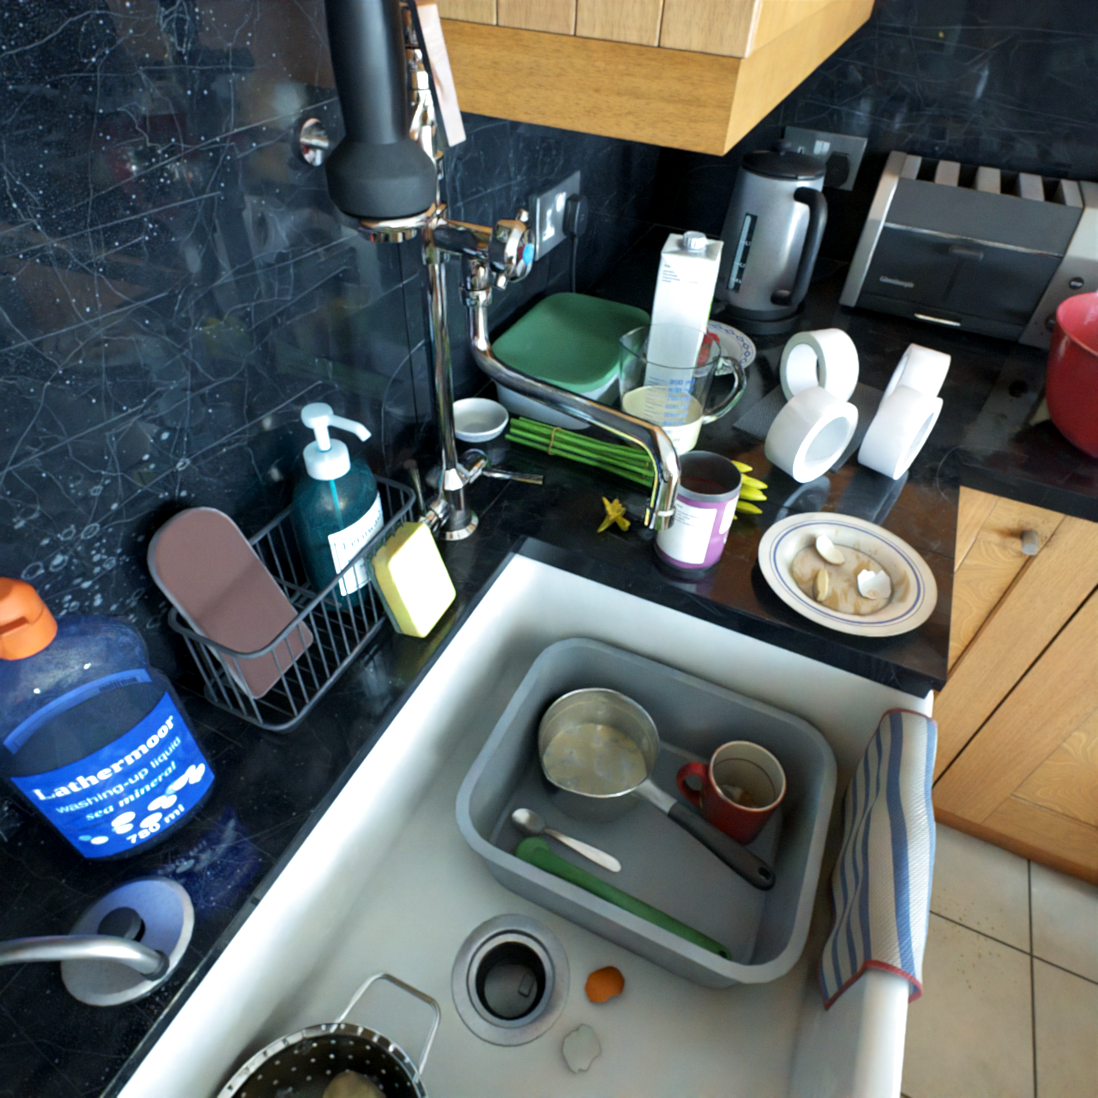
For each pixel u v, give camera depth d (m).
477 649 0.823
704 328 0.934
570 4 0.543
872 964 0.533
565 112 0.593
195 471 0.589
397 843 0.777
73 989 0.466
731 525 0.837
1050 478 0.933
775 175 1.053
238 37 0.499
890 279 1.205
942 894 1.439
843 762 0.819
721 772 0.839
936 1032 1.265
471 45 0.591
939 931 1.388
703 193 1.466
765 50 0.581
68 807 0.465
